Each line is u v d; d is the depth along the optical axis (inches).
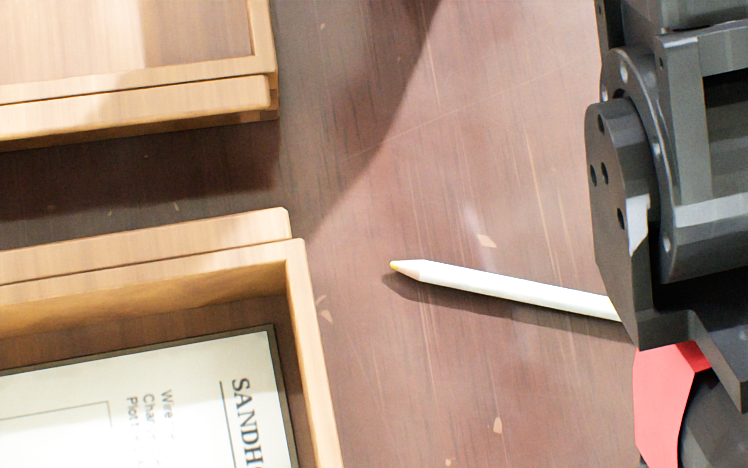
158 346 27.68
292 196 28.77
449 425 27.87
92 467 27.11
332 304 28.32
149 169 28.80
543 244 28.73
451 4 29.79
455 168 29.01
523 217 28.84
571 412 28.00
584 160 29.14
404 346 28.18
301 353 25.92
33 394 27.38
